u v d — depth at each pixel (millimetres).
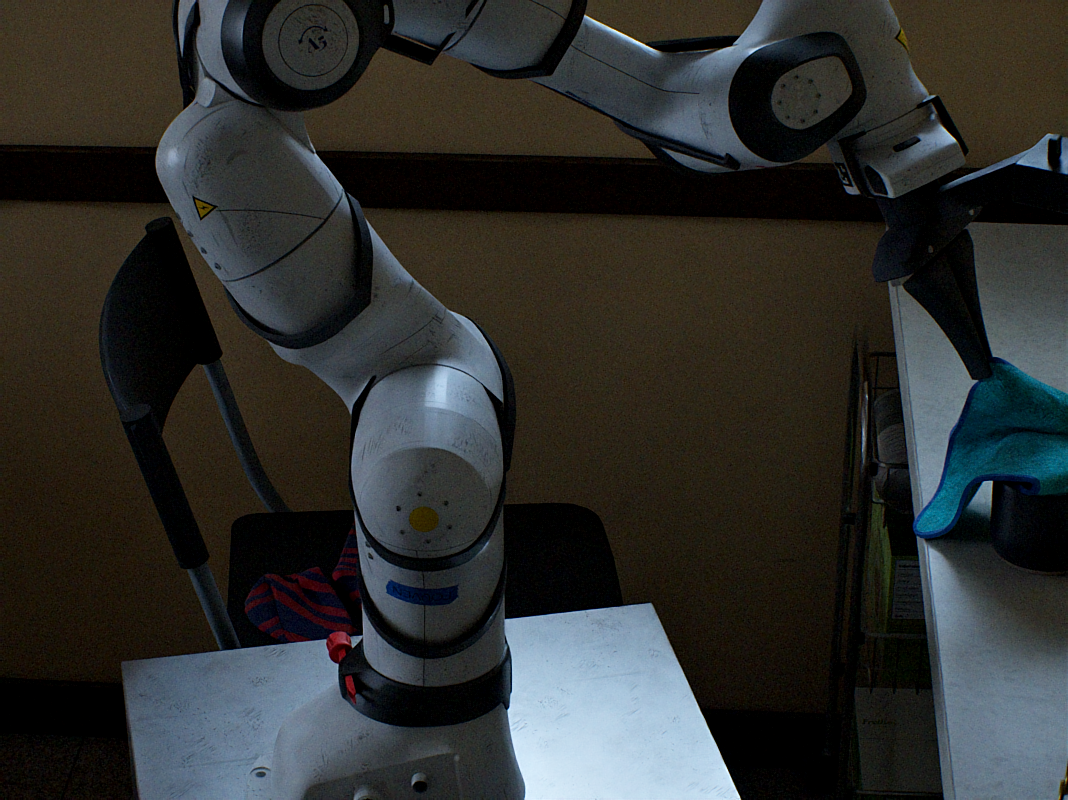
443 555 1898
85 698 3186
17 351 2975
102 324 2445
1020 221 2752
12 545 3104
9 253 2916
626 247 2833
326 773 2051
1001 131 2722
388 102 2781
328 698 2093
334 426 2979
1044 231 2644
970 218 2074
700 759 2168
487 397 1949
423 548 1883
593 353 2900
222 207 1838
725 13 2693
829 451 2928
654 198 2785
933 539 2136
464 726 2044
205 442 3007
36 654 3177
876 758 2882
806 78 1954
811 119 1957
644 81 2045
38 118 2832
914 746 2900
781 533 2985
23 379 2992
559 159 2780
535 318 2886
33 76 2809
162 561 3092
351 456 1937
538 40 1882
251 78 1773
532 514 2763
